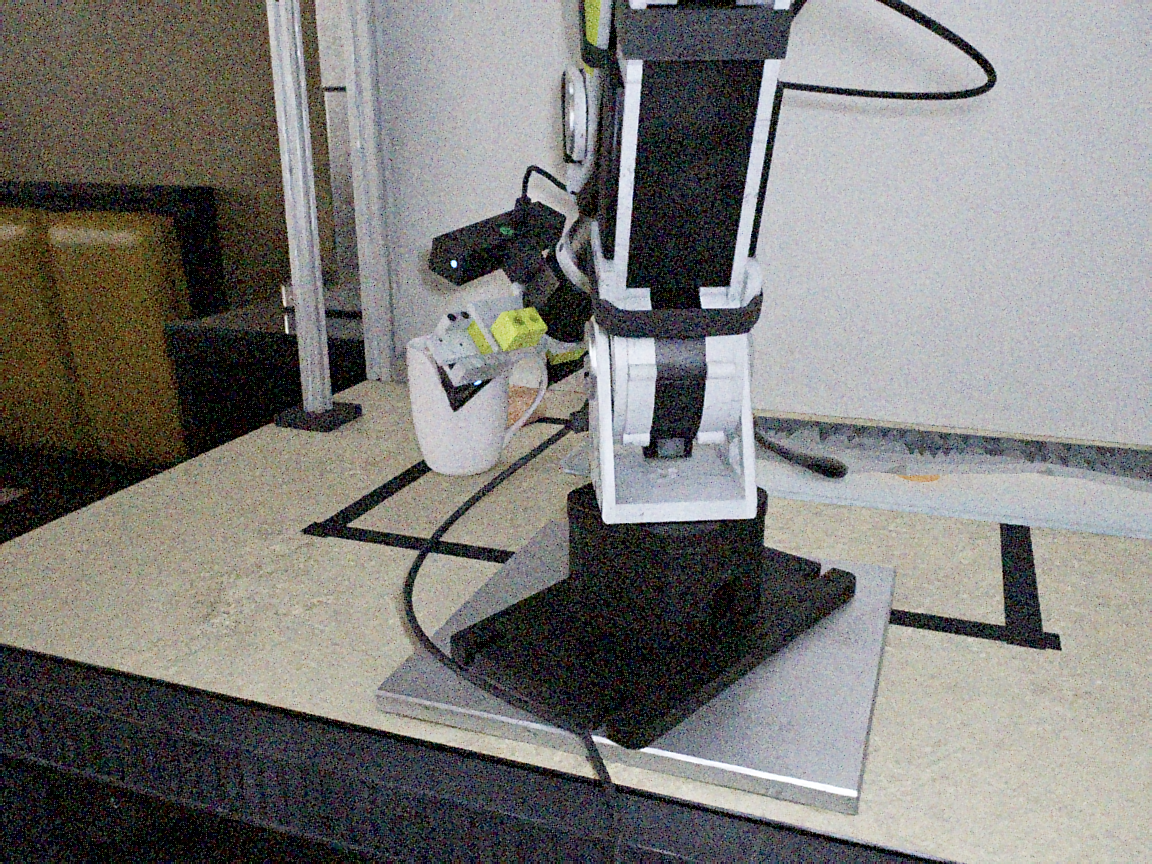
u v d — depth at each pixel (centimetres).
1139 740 47.2
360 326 130.5
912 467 82.3
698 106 42.6
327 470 83.3
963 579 63.4
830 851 40.7
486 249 71.0
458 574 64.5
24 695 52.1
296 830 48.0
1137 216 83.5
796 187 92.3
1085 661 53.9
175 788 50.4
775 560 61.0
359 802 46.0
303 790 47.5
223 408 138.1
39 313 199.0
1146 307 85.2
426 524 72.3
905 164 88.5
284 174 88.9
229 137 189.6
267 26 180.0
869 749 46.6
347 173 144.6
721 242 47.3
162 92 192.1
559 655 50.5
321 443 90.1
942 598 60.9
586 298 69.2
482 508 75.2
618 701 47.2
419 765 46.2
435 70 101.2
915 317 91.9
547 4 95.4
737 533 51.5
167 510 75.1
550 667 49.5
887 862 40.1
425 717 48.7
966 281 89.5
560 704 47.1
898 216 89.9
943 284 90.3
